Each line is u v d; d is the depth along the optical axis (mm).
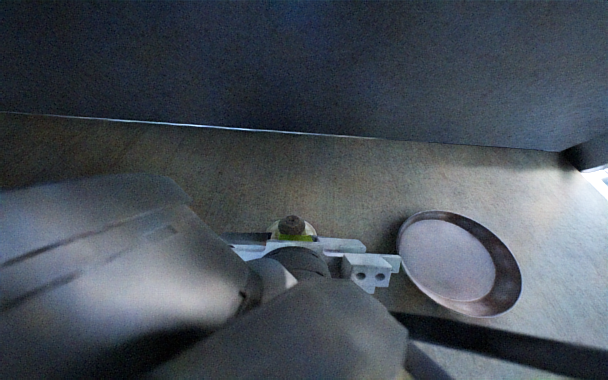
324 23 223
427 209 333
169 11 217
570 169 419
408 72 277
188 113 378
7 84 327
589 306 261
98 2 212
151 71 292
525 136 404
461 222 307
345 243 174
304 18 219
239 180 340
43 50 267
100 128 389
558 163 427
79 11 221
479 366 217
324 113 363
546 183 389
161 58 271
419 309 245
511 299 239
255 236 172
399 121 376
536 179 394
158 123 410
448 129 393
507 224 327
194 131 404
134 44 254
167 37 244
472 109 339
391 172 376
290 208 315
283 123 395
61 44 258
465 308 235
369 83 297
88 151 353
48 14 225
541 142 422
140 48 259
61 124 388
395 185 358
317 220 306
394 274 267
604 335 243
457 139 423
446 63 262
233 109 362
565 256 301
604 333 244
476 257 284
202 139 392
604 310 260
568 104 320
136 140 377
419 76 282
